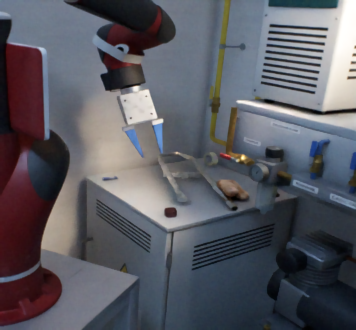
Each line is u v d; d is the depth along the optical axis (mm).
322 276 1064
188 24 1543
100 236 1480
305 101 907
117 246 1398
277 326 1123
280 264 1041
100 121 1489
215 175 1563
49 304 873
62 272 998
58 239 1566
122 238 1363
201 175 1517
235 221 1299
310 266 1067
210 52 1639
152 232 1221
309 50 878
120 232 1366
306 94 902
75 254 1631
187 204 1306
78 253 1637
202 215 1240
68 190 1517
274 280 1150
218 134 1696
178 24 1521
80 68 1383
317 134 862
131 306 997
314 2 848
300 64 900
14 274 829
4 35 702
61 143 845
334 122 847
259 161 930
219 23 1589
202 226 1228
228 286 1396
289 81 928
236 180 1527
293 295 1104
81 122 1452
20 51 685
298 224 1473
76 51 1357
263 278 1489
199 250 1257
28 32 1259
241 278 1419
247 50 1510
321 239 1109
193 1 1521
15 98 725
